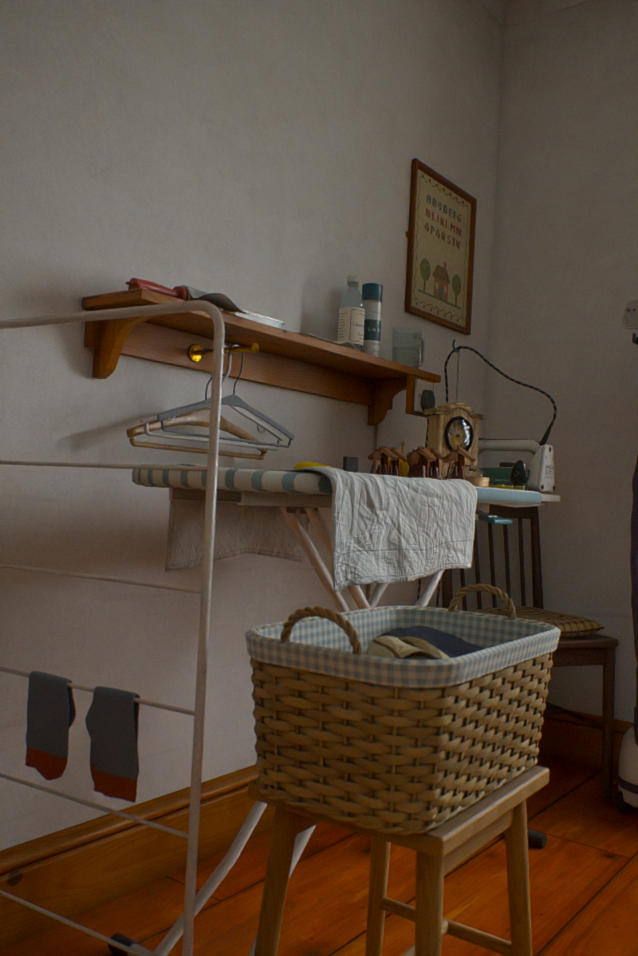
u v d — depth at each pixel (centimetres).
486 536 297.9
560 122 288.4
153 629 178.8
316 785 102.2
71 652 162.4
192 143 183.8
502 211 299.8
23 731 154.4
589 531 276.2
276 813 113.9
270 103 203.8
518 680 116.0
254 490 129.8
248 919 164.2
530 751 122.9
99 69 163.7
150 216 174.9
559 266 286.3
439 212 269.0
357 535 139.1
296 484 132.5
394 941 158.8
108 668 169.6
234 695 199.6
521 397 292.4
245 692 202.7
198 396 187.4
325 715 100.8
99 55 163.6
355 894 176.7
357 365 215.8
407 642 115.4
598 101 280.8
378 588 190.3
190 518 161.4
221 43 190.0
